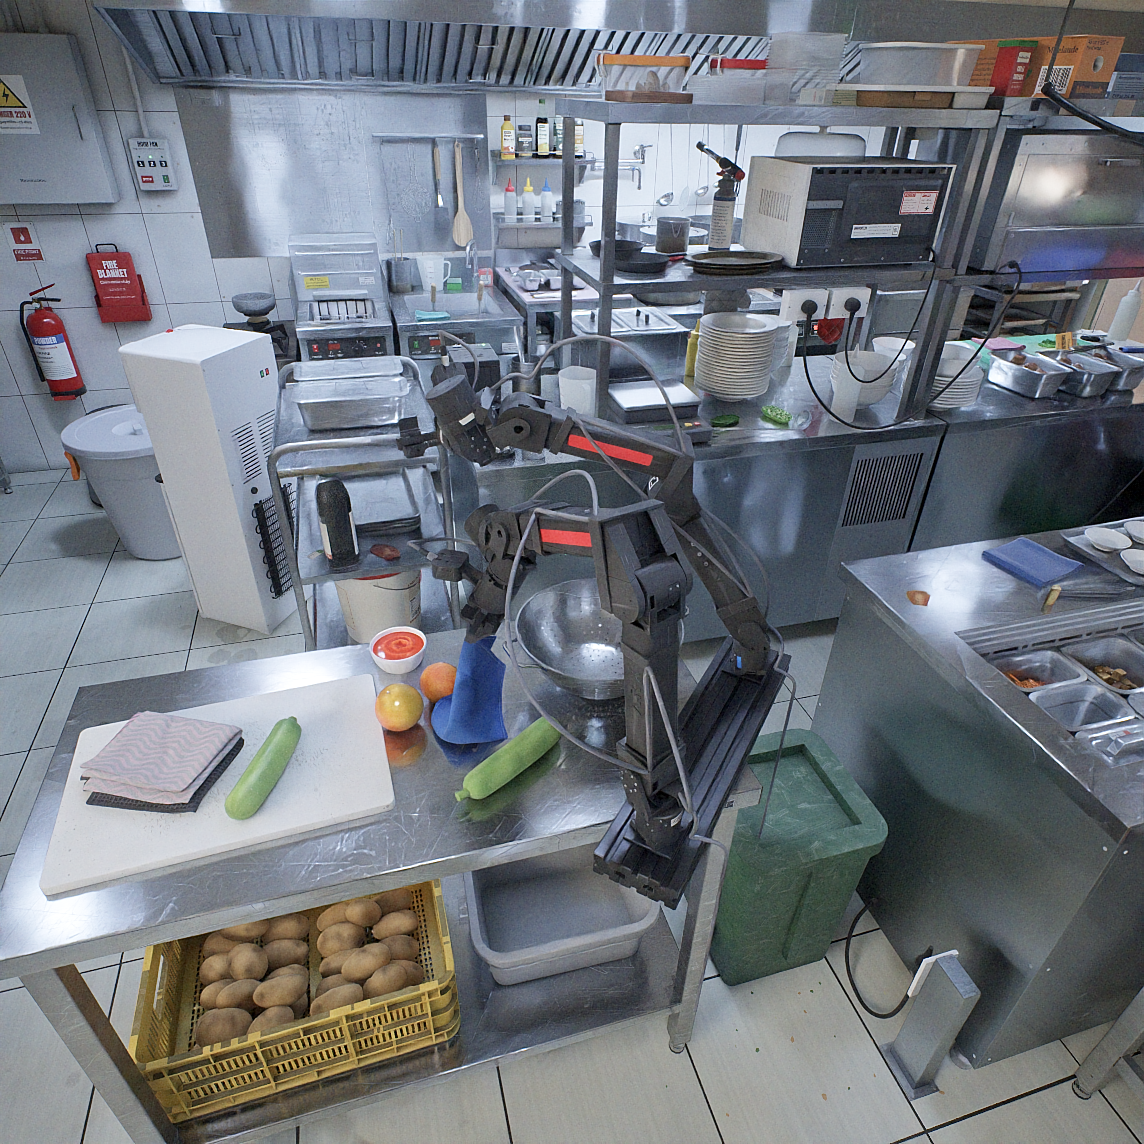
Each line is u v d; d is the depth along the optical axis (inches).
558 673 46.03
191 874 39.20
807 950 68.33
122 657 105.05
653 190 158.03
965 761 55.44
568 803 43.60
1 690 98.94
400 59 127.99
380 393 85.70
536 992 59.00
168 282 142.29
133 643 107.68
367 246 138.58
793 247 80.52
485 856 41.13
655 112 68.10
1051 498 108.49
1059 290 165.89
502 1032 56.47
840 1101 60.81
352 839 41.22
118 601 116.16
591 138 149.50
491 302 145.46
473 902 58.91
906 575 65.01
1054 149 81.19
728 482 90.94
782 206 81.59
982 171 80.85
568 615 54.78
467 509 94.44
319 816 41.74
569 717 49.53
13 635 108.61
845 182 78.17
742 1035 64.88
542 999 58.56
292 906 38.89
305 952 59.60
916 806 61.55
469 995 58.70
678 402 88.27
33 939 36.08
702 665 106.34
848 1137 58.73
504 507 84.13
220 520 100.81
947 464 99.35
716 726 47.27
